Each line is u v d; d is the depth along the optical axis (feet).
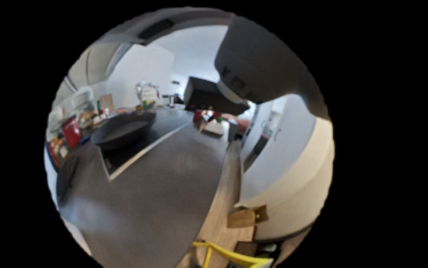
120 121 0.733
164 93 5.849
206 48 2.182
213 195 0.320
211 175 0.414
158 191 0.303
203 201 0.294
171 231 0.174
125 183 0.283
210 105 0.361
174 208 0.255
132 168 0.364
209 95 0.279
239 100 0.272
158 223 0.190
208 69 6.492
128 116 0.801
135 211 0.200
